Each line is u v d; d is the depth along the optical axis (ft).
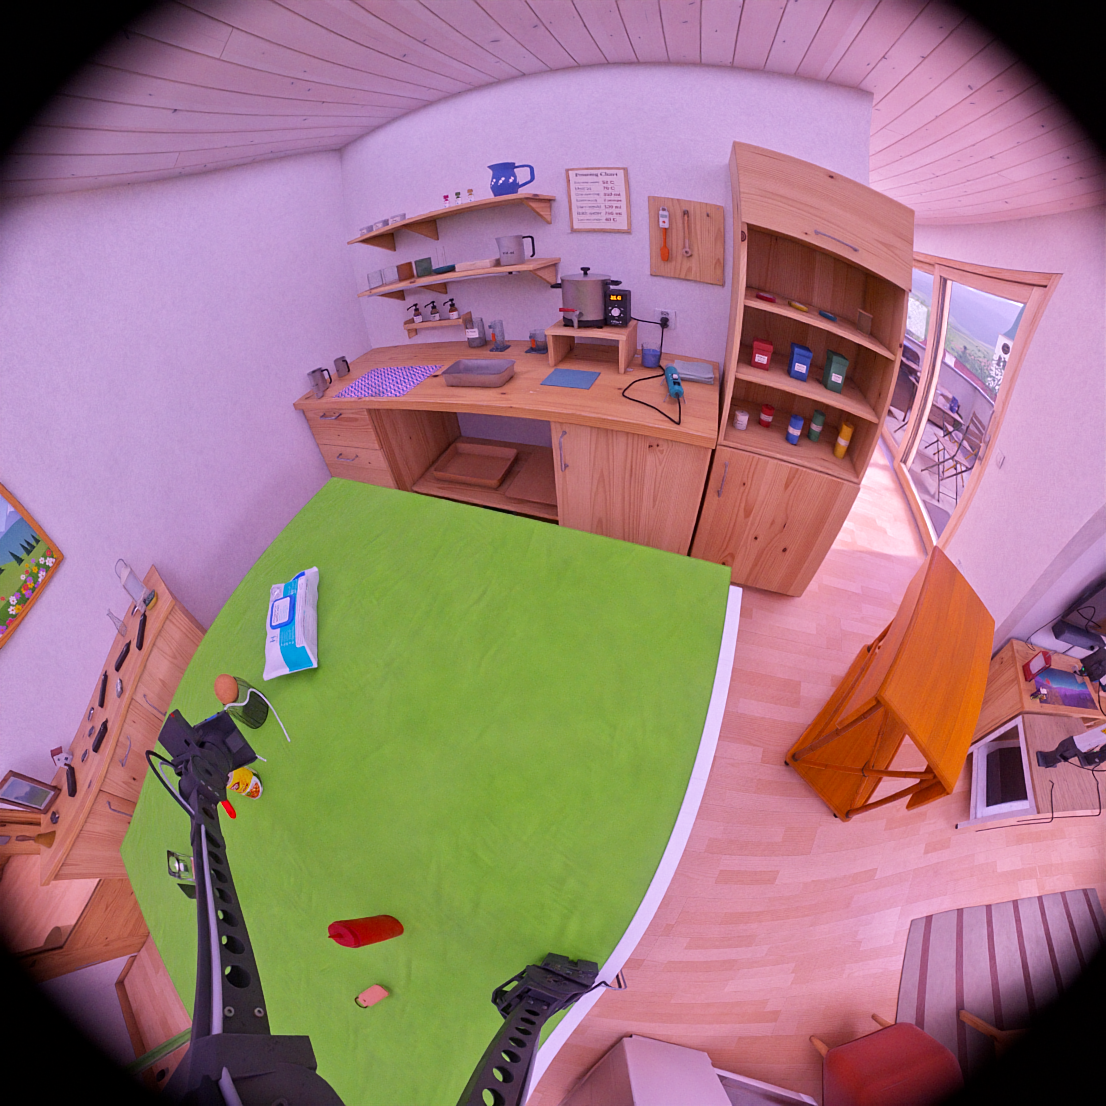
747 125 1.480
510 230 3.949
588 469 4.175
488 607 2.650
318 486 6.012
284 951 0.672
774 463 3.815
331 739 1.998
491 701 2.191
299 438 5.314
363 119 1.779
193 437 3.289
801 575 4.753
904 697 1.854
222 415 3.700
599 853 1.542
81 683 1.212
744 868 2.864
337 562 3.034
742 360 3.638
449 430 6.707
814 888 2.256
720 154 2.105
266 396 4.392
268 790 1.666
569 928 1.216
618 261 3.922
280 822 1.516
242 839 1.304
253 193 1.871
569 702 2.161
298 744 1.947
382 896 1.295
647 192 3.001
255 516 4.808
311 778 1.793
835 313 3.107
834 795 2.927
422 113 2.136
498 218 3.826
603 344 4.923
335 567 2.996
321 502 3.638
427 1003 0.671
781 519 4.286
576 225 3.650
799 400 4.254
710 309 3.972
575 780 1.843
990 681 2.404
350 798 1.737
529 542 3.030
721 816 3.434
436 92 1.632
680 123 1.868
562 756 1.943
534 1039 0.269
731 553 5.012
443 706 2.176
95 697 1.363
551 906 1.328
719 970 1.707
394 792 1.793
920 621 2.243
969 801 1.699
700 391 3.822
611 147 2.543
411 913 1.238
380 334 5.905
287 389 4.744
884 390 2.669
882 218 1.130
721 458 4.072
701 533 4.977
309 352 4.880
